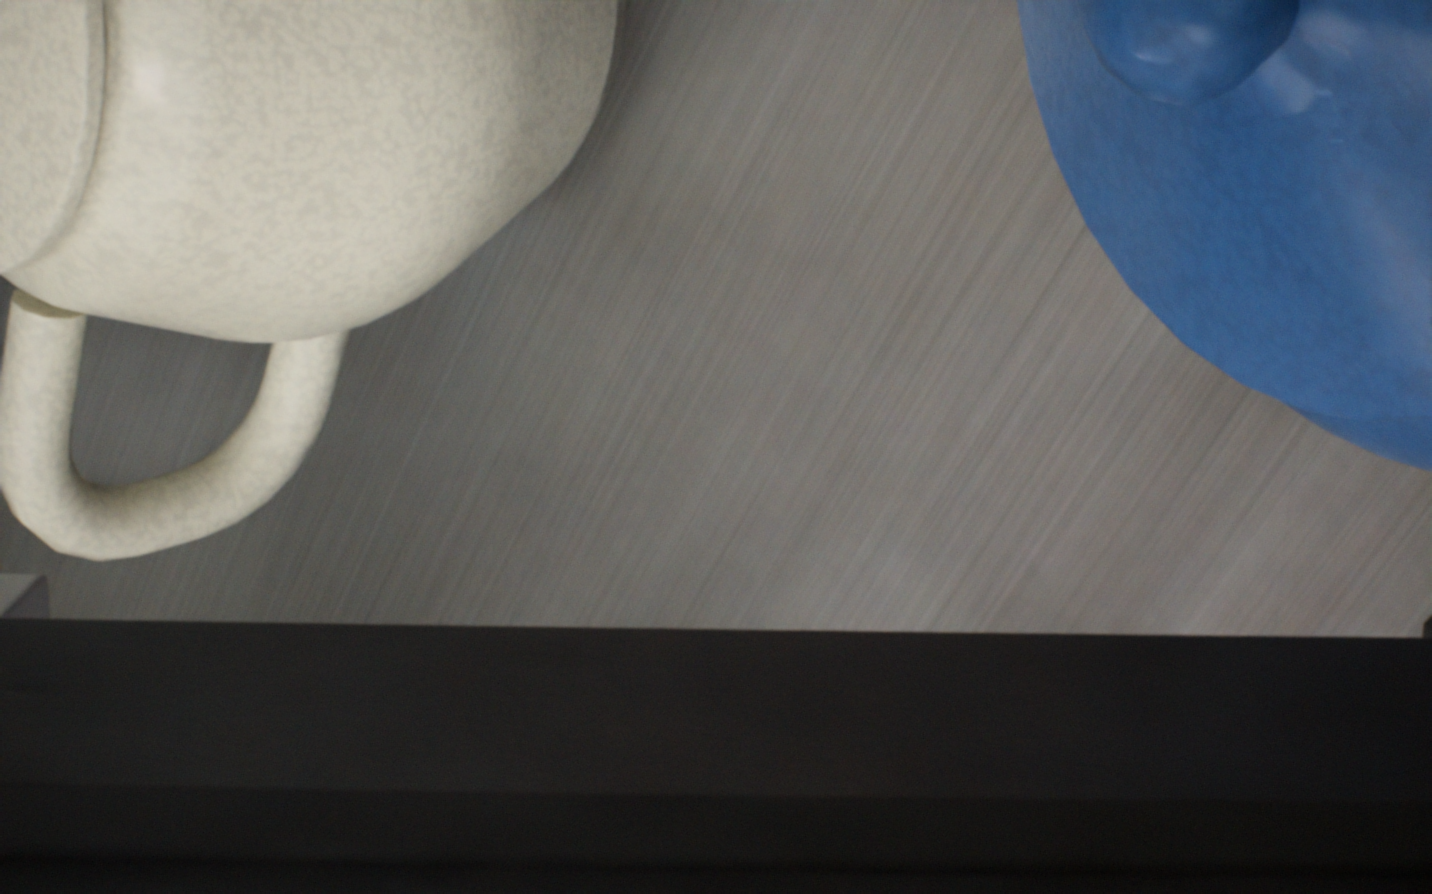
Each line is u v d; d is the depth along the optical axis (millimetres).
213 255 505
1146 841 141
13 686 153
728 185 532
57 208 492
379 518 625
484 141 511
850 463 520
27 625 161
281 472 587
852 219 511
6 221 501
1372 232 297
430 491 611
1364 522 443
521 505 590
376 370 618
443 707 151
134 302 516
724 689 154
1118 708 153
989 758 146
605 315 562
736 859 140
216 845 140
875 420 514
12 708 150
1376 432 322
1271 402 452
